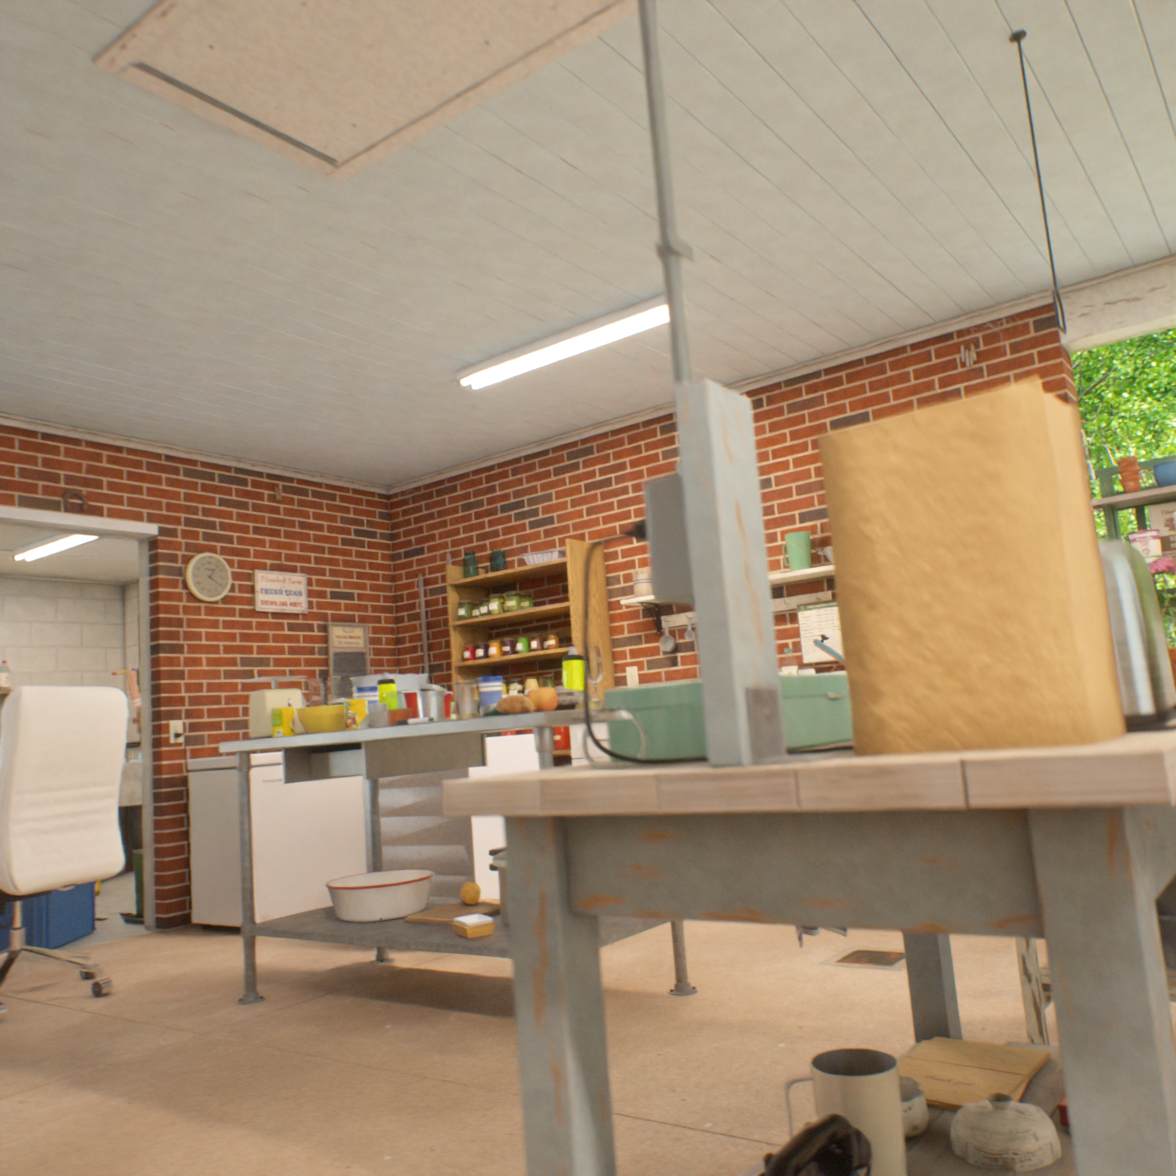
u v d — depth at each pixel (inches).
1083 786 28.60
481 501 247.95
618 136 117.02
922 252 153.62
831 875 35.70
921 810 33.98
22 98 102.14
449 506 254.56
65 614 326.74
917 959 76.80
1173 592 157.30
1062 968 30.40
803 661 192.75
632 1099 91.22
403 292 153.05
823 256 152.28
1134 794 27.83
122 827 323.59
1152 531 153.15
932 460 35.24
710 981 129.96
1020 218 145.17
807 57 105.58
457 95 106.68
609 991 129.03
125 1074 110.61
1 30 92.58
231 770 195.42
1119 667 38.94
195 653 216.05
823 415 195.80
